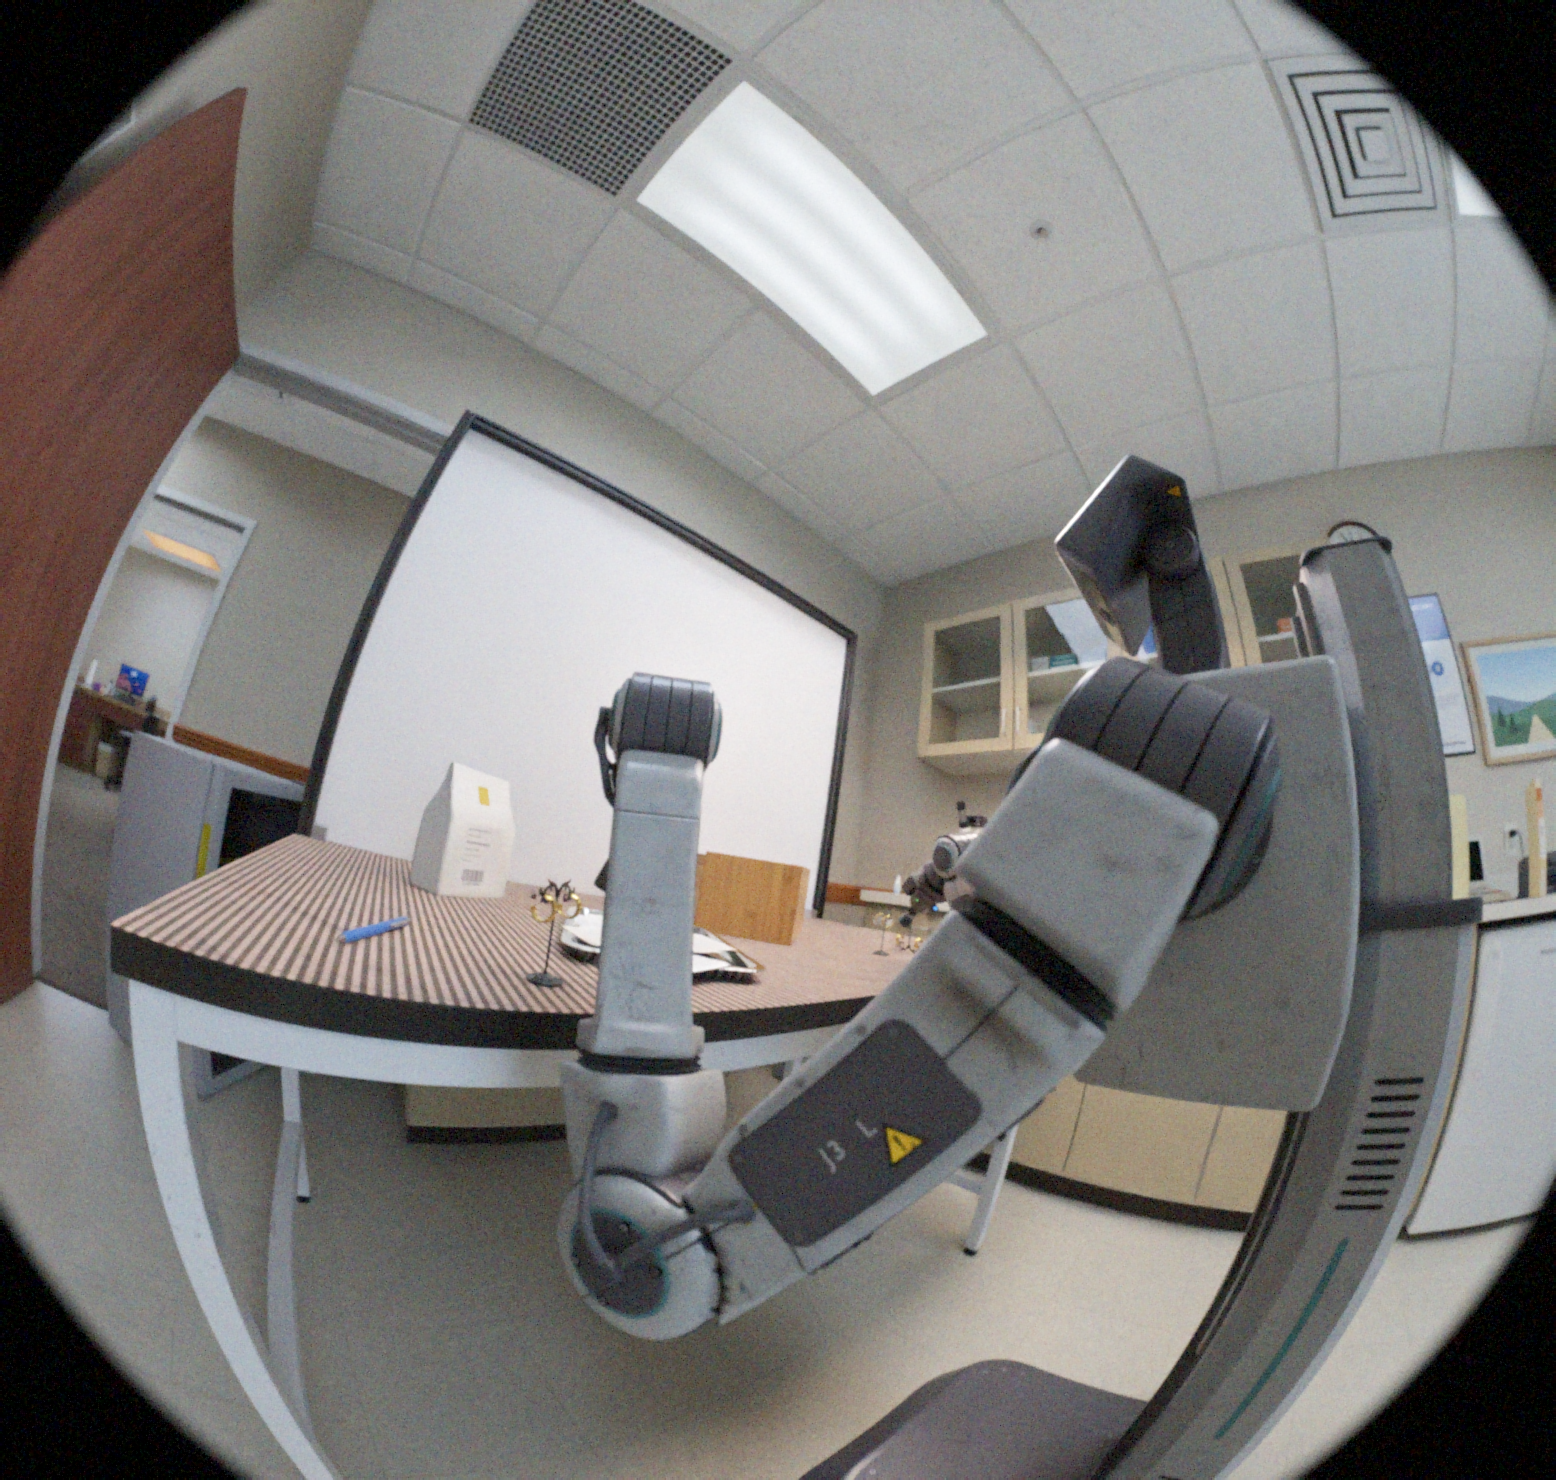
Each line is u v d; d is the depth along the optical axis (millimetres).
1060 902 152
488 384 1452
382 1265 440
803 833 1554
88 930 678
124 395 367
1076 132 537
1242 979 181
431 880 595
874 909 1778
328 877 464
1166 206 625
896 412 1741
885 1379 425
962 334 1326
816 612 1638
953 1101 150
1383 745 179
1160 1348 323
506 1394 281
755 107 672
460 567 933
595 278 1261
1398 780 166
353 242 889
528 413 1569
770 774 1483
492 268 1167
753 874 886
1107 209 725
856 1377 435
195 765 713
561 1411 283
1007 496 2046
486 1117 950
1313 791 176
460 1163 864
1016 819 179
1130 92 348
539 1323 463
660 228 1084
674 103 657
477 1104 943
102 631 2495
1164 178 545
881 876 2486
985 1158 1217
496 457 984
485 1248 611
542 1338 429
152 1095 107
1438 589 750
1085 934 141
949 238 998
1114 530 357
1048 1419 182
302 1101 782
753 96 638
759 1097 1718
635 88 598
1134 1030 224
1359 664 199
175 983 139
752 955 698
